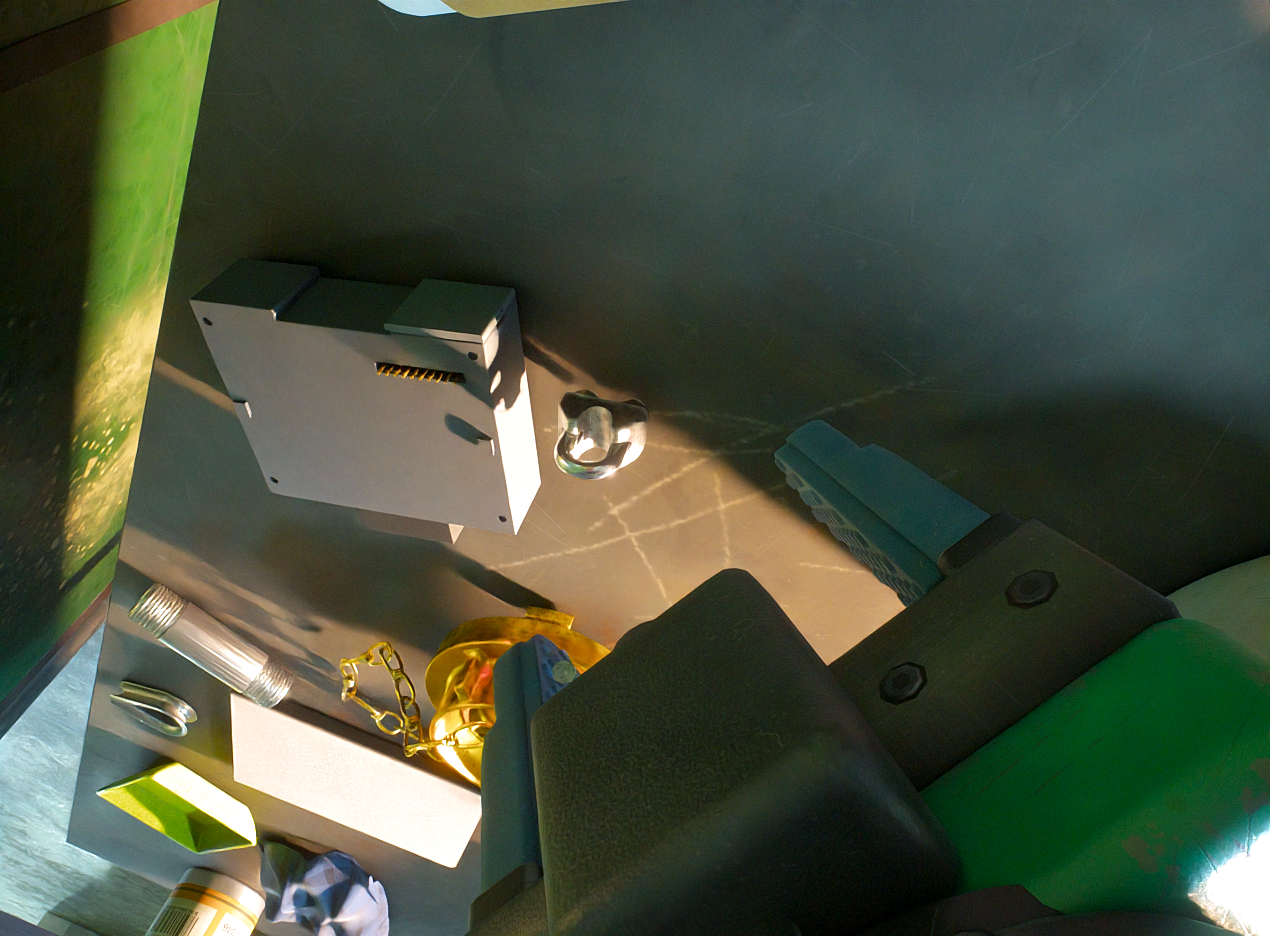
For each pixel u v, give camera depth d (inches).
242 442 12.72
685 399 10.11
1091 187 7.45
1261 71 6.60
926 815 2.27
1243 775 2.16
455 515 10.90
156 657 18.30
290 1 8.12
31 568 31.83
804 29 7.19
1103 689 2.55
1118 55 6.76
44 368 24.07
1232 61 6.60
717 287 9.01
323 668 16.75
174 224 26.36
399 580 14.08
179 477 13.71
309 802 20.66
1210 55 6.61
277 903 24.63
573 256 9.20
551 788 2.69
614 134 8.20
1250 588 9.29
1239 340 8.02
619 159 8.35
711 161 8.14
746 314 9.14
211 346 9.97
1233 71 6.65
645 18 7.44
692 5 7.28
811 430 5.75
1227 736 2.23
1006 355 8.71
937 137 7.50
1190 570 9.92
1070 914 2.17
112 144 20.80
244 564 14.95
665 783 2.37
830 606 11.87
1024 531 3.31
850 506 4.80
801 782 2.13
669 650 2.87
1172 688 2.42
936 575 3.93
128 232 24.01
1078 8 6.62
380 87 8.47
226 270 10.03
